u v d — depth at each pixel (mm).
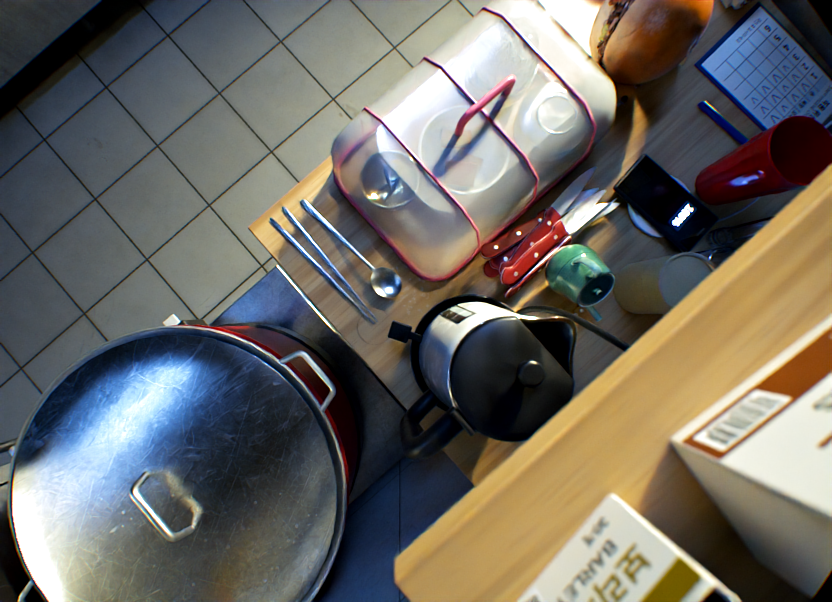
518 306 558
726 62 568
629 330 557
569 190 536
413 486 761
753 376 166
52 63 1331
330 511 560
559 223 525
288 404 564
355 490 922
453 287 559
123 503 551
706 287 178
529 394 332
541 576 162
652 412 167
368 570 609
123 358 567
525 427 333
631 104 569
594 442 166
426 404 486
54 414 563
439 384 390
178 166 1317
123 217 1311
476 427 336
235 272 1303
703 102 561
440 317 492
